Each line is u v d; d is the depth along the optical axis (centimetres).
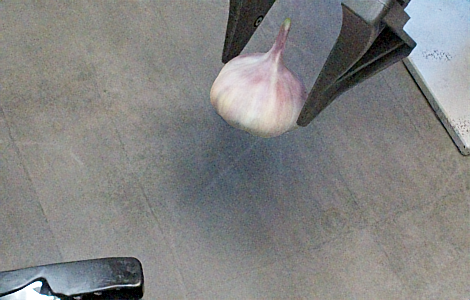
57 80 75.6
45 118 73.8
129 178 71.6
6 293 64.4
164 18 79.2
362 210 71.5
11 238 68.7
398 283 68.8
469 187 73.0
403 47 58.2
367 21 49.1
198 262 68.6
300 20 80.0
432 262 69.7
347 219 71.0
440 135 75.2
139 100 75.1
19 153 72.1
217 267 68.5
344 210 71.4
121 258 66.0
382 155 74.0
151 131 73.8
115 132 73.5
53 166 71.8
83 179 71.4
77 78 75.8
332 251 69.7
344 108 75.9
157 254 68.7
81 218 69.8
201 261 68.7
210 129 74.2
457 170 73.7
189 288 67.6
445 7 79.9
